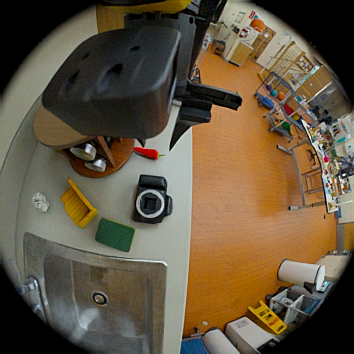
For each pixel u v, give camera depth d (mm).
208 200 1362
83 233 282
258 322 846
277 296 1022
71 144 162
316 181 2249
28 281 153
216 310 992
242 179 1551
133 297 380
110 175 346
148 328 291
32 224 238
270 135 2056
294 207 1619
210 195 1384
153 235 326
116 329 300
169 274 301
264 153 1828
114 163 324
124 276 403
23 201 244
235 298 1074
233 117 1893
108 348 197
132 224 322
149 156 372
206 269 1137
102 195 325
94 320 292
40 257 215
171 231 339
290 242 1476
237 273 1180
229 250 1247
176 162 402
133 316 346
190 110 105
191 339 703
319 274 669
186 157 415
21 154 240
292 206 1610
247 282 1163
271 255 1337
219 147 1610
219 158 1556
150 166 380
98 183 331
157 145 405
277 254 1362
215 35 3236
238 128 1833
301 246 1519
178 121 114
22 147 240
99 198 321
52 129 157
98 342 210
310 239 1633
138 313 357
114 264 277
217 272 1146
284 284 1238
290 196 1735
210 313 970
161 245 322
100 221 277
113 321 315
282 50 2827
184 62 73
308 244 1583
